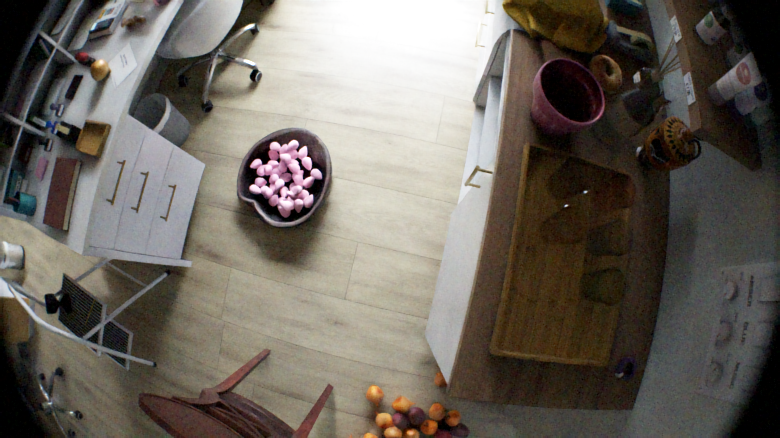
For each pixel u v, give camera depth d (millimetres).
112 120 896
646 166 662
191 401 784
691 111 390
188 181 1441
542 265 653
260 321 1542
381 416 1413
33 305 1556
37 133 860
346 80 1698
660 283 644
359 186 1618
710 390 378
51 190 838
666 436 452
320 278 1564
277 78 1714
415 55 1710
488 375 633
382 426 1393
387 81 1691
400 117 1661
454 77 1687
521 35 737
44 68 788
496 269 663
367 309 1540
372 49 1722
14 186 835
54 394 1475
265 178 1611
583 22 633
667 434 452
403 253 1570
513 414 1311
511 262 639
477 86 1428
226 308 1554
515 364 635
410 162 1628
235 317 1547
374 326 1528
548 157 683
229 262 1584
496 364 636
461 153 1628
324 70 1711
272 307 1550
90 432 1440
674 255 624
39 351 1523
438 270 1556
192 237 1607
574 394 619
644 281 647
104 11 948
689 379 458
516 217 660
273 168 1586
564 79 639
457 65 1697
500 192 683
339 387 1491
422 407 1468
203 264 1586
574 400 617
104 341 1315
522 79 718
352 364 1506
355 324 1531
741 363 323
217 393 1025
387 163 1630
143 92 1649
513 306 644
